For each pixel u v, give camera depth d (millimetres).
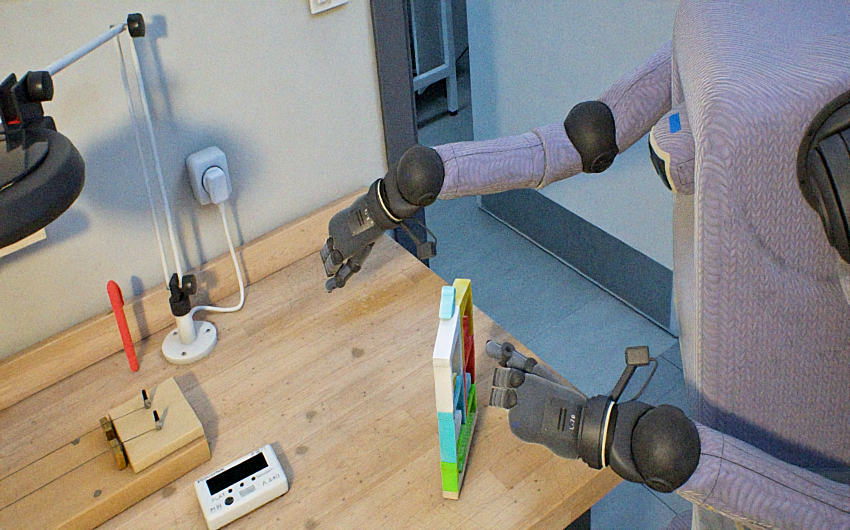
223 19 1291
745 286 881
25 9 1123
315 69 1414
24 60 1142
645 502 2151
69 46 1171
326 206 1509
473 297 2928
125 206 1294
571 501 1024
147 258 1343
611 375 2537
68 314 1295
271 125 1399
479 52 3059
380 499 1044
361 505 1040
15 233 727
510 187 1226
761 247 865
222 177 1308
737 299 891
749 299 886
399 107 1529
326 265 1262
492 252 3136
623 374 900
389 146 1544
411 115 1552
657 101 1206
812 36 858
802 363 906
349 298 1390
